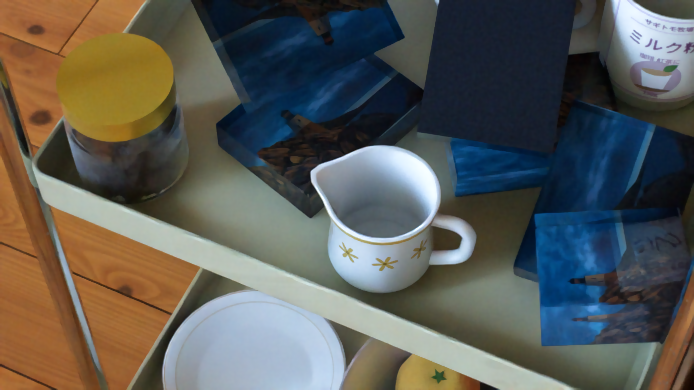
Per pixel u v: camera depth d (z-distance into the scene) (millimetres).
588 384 758
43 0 1474
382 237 802
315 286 755
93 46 782
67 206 811
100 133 760
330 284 793
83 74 772
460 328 777
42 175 796
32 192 824
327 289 754
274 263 800
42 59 1430
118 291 1282
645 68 821
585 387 757
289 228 813
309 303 773
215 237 810
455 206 821
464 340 773
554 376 760
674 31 789
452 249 805
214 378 1109
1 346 1250
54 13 1464
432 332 739
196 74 876
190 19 901
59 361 1242
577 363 765
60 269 897
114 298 1276
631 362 765
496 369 738
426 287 791
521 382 737
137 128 760
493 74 796
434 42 800
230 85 871
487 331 776
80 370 1013
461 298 787
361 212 804
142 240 802
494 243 807
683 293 615
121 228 802
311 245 807
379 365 1070
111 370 1236
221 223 815
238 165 838
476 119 794
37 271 1292
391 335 760
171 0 897
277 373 1111
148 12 871
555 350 769
